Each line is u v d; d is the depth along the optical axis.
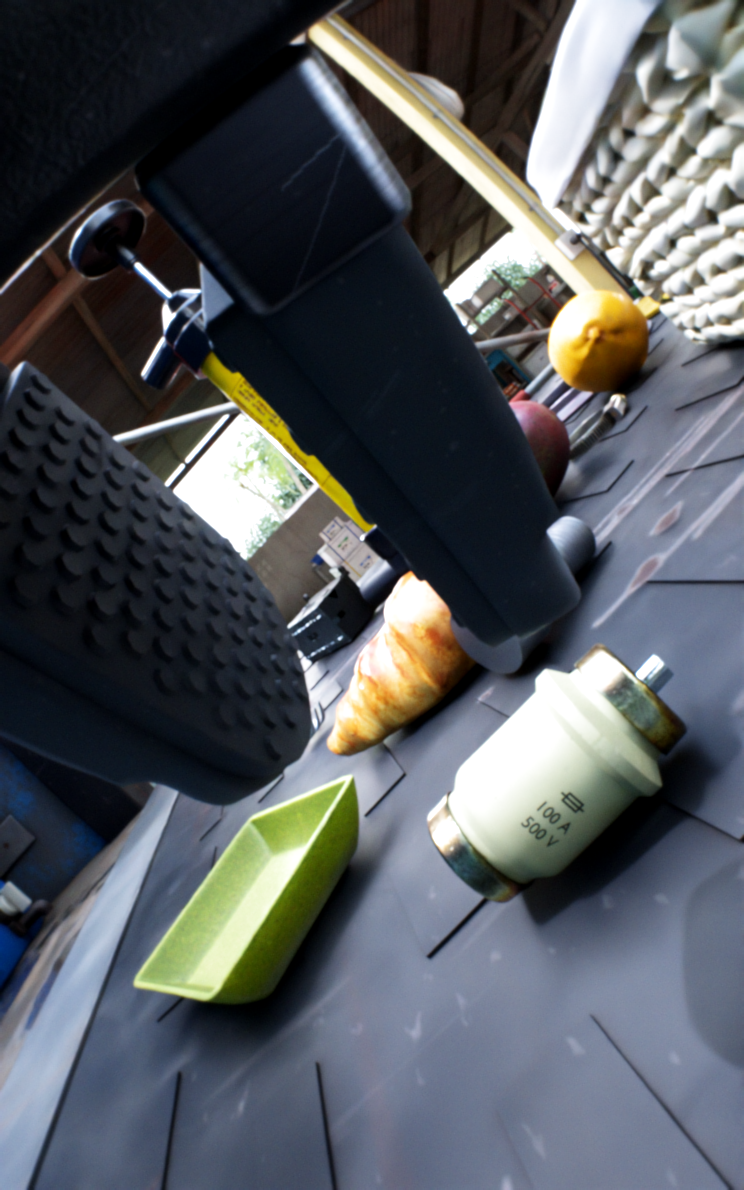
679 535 0.208
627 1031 0.088
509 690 0.225
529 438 0.342
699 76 0.157
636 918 0.105
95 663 0.055
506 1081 0.097
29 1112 0.250
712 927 0.091
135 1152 0.158
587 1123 0.078
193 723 0.063
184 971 0.227
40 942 0.654
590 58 0.179
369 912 0.182
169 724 0.061
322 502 8.522
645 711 0.114
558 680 0.125
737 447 0.216
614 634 0.196
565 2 3.640
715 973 0.084
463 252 8.745
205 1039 0.192
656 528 0.223
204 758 0.066
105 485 0.072
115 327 4.089
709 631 0.154
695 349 0.365
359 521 0.509
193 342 0.471
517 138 5.163
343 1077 0.129
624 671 0.117
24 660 0.051
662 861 0.111
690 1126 0.067
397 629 0.268
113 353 4.089
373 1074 0.123
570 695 0.120
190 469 8.308
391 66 1.982
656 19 0.141
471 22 4.872
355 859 0.219
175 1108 0.167
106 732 0.058
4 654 0.050
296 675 0.090
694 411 0.288
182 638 0.070
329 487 0.501
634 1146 0.070
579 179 0.293
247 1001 0.172
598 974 0.102
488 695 0.237
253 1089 0.149
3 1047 0.394
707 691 0.138
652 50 0.157
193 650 0.069
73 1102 0.225
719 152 0.176
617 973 0.099
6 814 0.860
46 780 0.834
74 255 0.463
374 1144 0.105
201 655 0.070
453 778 0.210
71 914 0.632
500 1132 0.089
